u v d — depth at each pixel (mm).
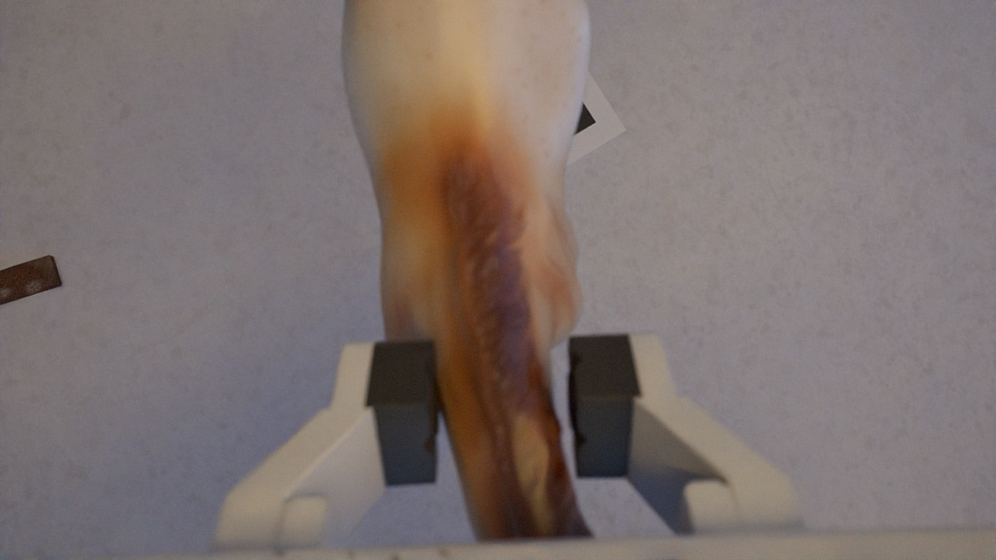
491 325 135
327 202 439
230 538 105
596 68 464
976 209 478
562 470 132
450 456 429
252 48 445
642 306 450
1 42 431
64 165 427
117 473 410
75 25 436
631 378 127
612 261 451
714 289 455
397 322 164
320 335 429
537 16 153
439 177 149
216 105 439
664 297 452
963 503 455
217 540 104
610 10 470
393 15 151
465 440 134
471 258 140
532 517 125
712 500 107
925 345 464
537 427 129
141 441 414
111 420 413
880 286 466
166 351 420
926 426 458
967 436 460
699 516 105
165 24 442
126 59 437
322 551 95
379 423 127
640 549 93
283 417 422
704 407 446
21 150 425
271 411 422
